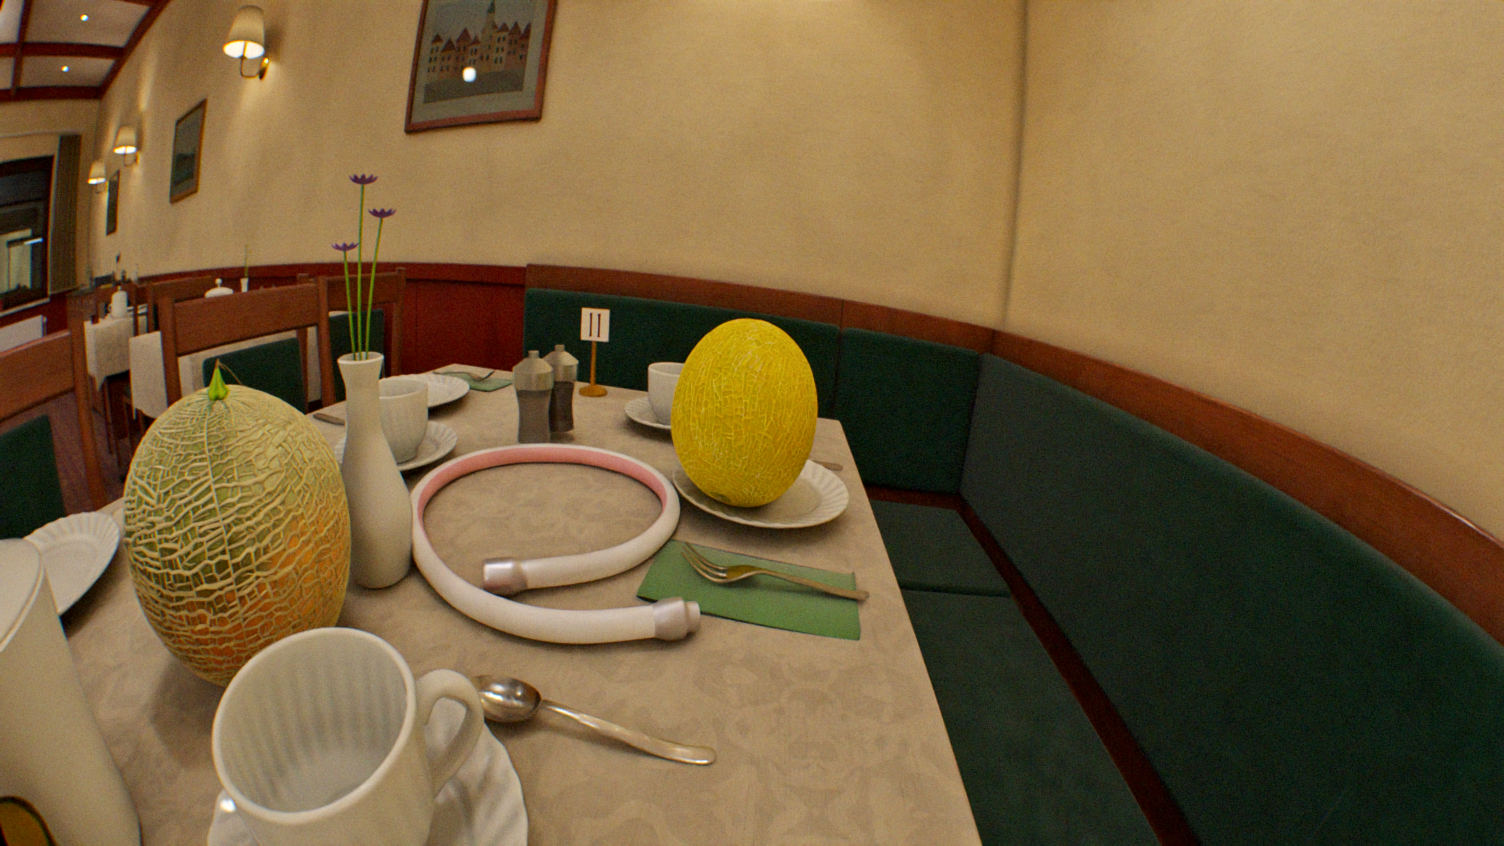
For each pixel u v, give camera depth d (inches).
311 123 51.79
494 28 48.76
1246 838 10.11
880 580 15.28
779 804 7.70
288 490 6.03
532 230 54.10
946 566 40.81
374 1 47.89
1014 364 43.50
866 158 50.62
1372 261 8.90
